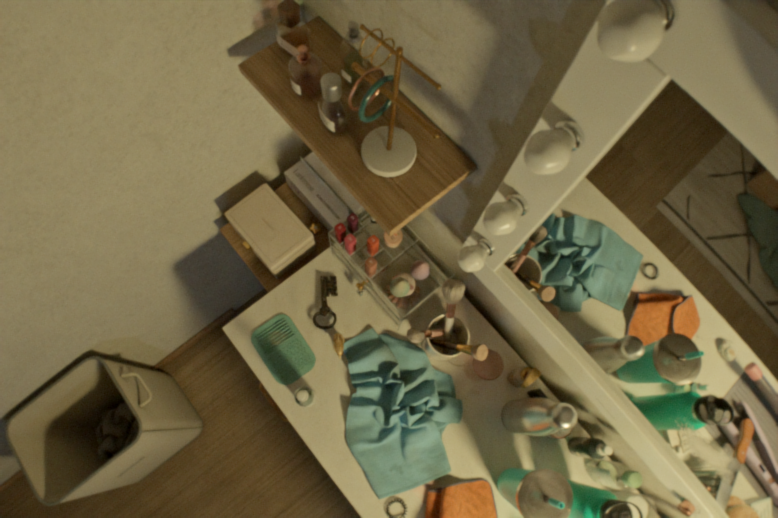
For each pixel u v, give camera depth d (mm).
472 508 893
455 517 867
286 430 1678
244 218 1080
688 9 269
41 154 691
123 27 621
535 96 507
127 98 726
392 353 984
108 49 633
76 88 646
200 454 1656
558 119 441
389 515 896
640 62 327
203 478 1630
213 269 1419
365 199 680
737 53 260
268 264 1043
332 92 634
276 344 1012
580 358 734
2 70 545
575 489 789
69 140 709
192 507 1598
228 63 814
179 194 1019
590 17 383
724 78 279
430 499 898
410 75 689
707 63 283
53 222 821
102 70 653
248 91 908
